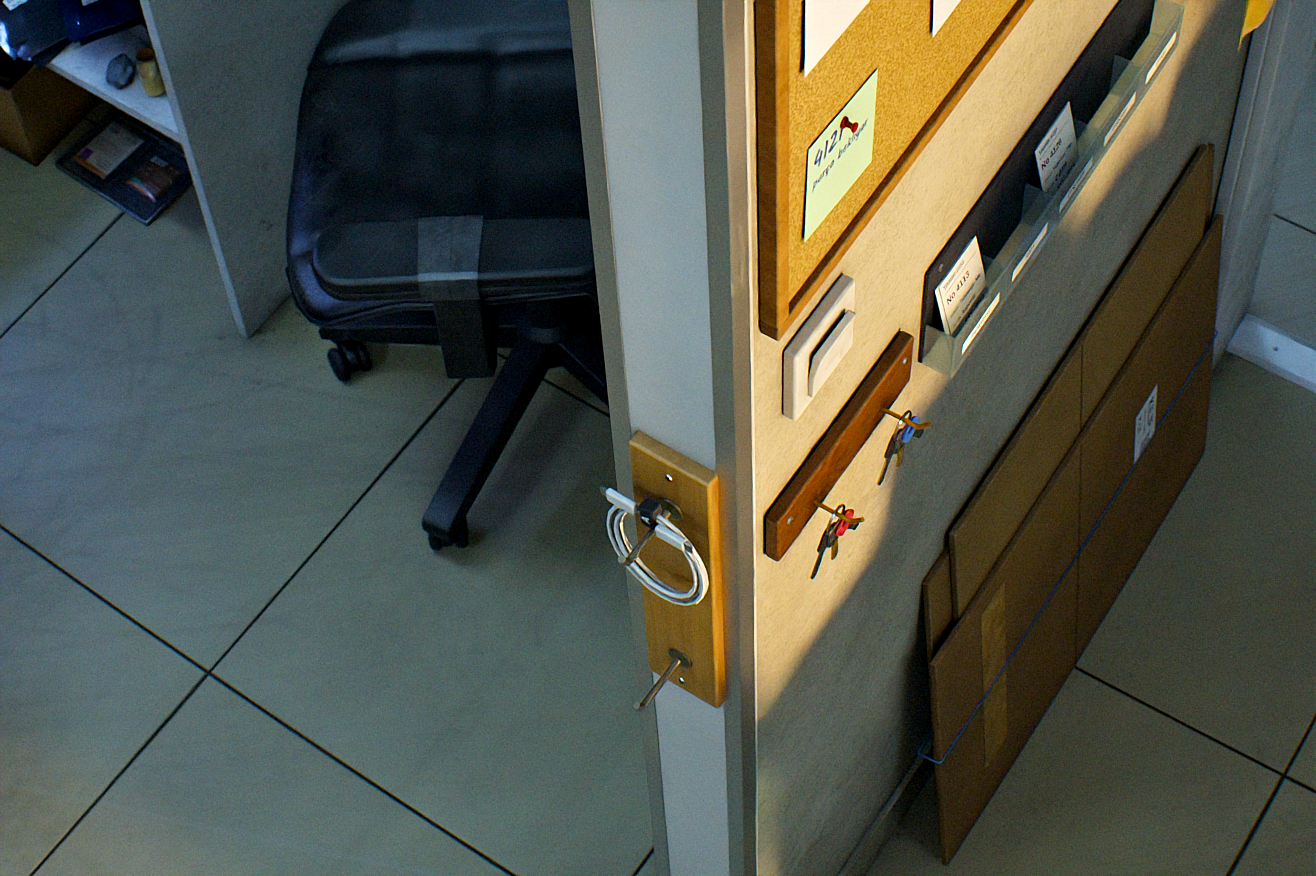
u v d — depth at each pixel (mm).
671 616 1764
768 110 1335
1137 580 2817
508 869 2621
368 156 2746
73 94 3451
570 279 2385
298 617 2879
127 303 3246
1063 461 2413
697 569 1622
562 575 2895
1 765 2754
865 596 2042
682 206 1390
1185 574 2816
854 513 1891
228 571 2932
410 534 2953
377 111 2793
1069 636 2665
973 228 1832
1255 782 2609
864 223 1548
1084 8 1874
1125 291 2408
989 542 2296
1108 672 2732
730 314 1435
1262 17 2149
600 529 2938
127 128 3472
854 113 1456
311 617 2877
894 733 2412
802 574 1833
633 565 1682
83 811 2705
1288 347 3033
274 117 3021
